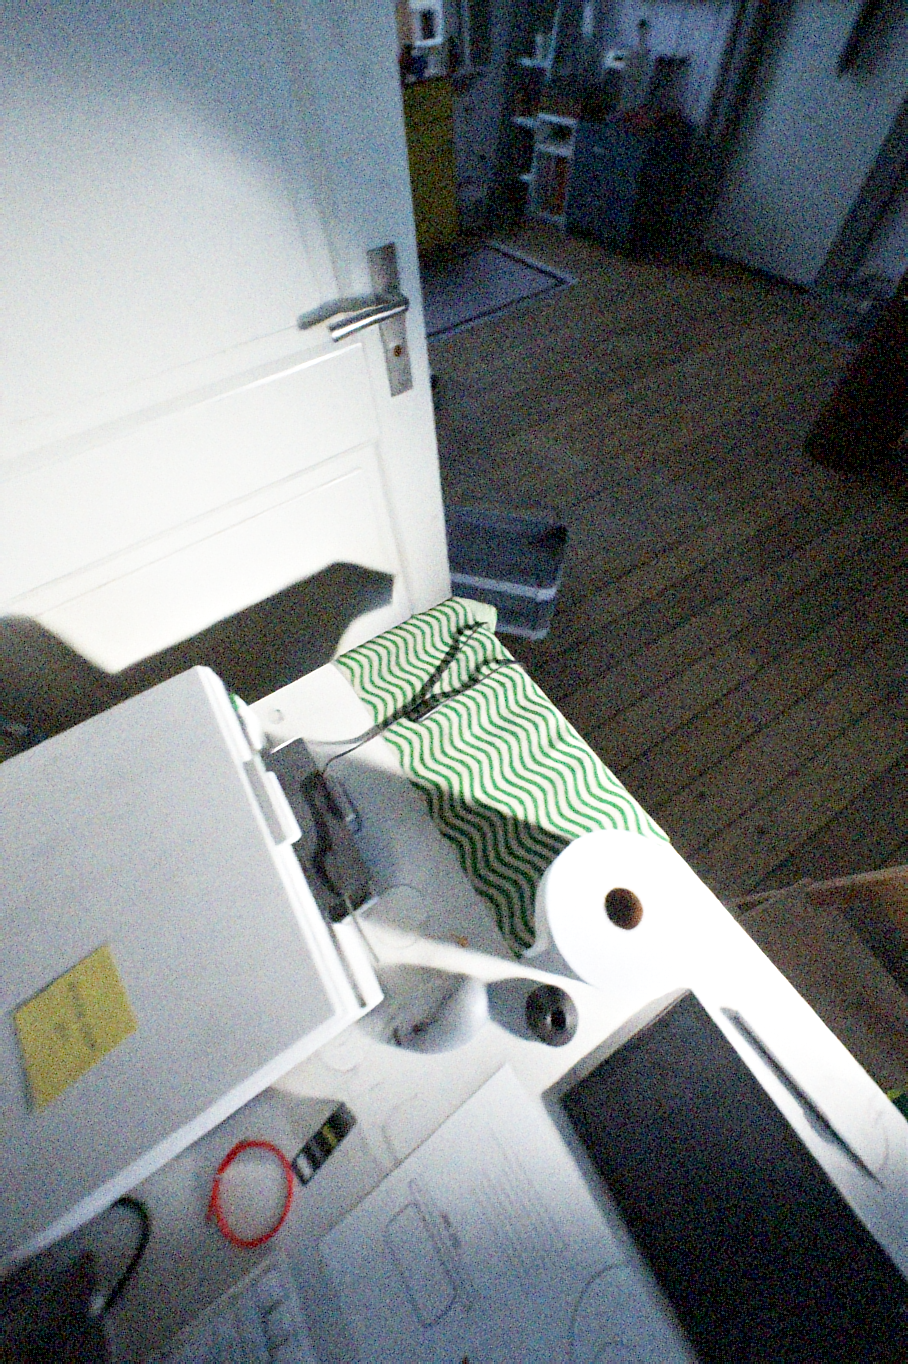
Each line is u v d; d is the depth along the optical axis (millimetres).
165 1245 399
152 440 609
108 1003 363
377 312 600
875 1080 641
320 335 647
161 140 446
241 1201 410
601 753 1374
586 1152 414
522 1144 418
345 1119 403
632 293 2926
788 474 1963
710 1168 398
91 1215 366
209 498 704
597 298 2918
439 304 2985
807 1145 402
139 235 481
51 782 463
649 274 3056
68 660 766
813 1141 409
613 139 2874
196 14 409
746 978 473
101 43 393
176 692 510
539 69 3442
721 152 2785
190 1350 351
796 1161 397
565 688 1494
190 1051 345
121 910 398
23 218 432
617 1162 403
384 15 469
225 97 451
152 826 434
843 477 1934
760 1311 357
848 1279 363
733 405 2243
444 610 739
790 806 1265
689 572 1715
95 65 398
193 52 422
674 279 2996
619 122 2942
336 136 510
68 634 730
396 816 578
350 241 582
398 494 907
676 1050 440
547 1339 361
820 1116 413
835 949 721
